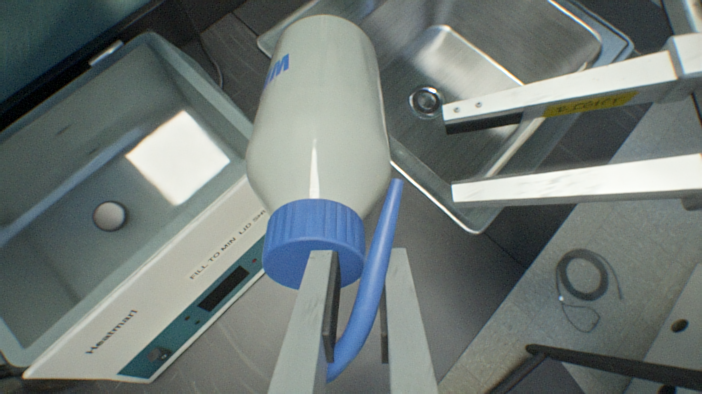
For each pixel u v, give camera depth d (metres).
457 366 1.288
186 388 0.442
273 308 0.476
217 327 0.465
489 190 0.145
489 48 0.829
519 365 1.297
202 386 0.443
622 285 1.402
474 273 0.501
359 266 0.147
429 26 0.863
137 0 0.503
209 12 0.589
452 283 0.495
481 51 0.848
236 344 0.460
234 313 0.472
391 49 0.797
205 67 0.586
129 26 0.502
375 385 0.452
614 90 0.137
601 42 0.635
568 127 0.576
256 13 0.625
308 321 0.094
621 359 0.884
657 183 0.125
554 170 0.555
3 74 0.437
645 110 0.596
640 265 1.430
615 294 1.390
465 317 0.482
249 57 0.596
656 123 1.642
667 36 0.649
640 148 1.597
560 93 0.144
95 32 0.489
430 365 0.081
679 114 1.663
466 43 0.858
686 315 1.296
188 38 0.594
